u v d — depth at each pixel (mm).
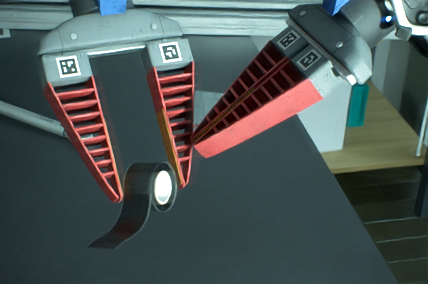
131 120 1166
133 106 1199
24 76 1257
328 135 2287
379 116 2494
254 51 1369
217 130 728
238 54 1357
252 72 765
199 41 1390
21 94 1211
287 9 1469
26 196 1006
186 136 770
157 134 1138
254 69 765
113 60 1316
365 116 2490
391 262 2185
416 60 2556
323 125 2264
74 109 746
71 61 744
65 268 901
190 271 907
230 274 906
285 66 729
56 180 1036
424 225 2326
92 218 976
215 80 1277
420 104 2555
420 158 2310
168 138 763
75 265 906
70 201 1001
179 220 981
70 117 731
